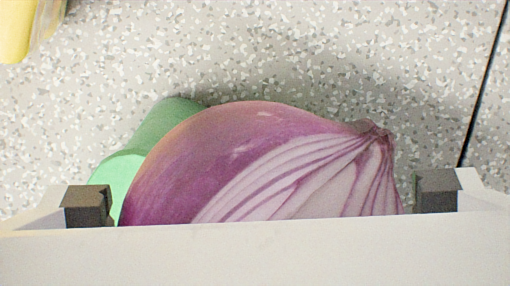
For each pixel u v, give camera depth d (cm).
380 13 60.1
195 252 20.2
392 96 61.4
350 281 18.9
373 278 18.9
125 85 61.7
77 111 62.3
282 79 61.3
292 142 24.5
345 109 61.7
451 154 62.2
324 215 26.3
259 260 19.8
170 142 25.4
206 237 20.8
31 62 61.6
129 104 62.1
